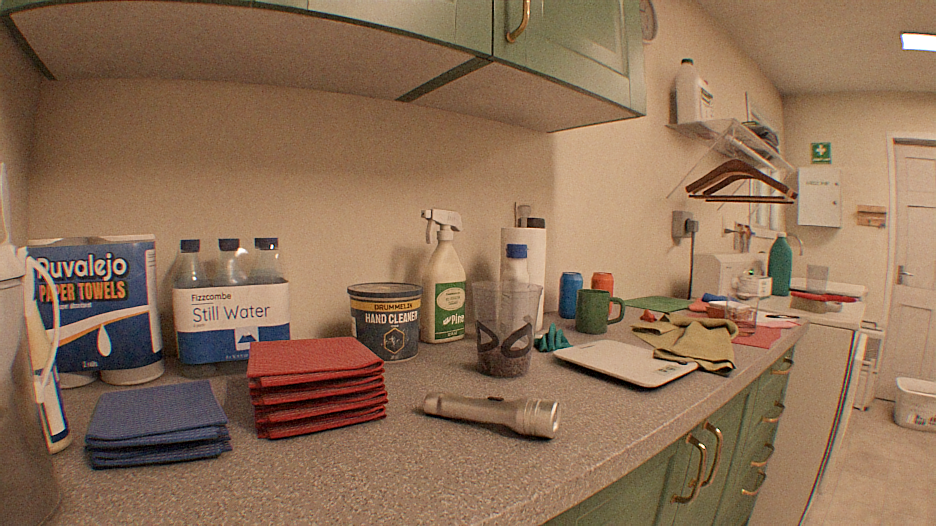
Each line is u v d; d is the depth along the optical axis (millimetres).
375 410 496
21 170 423
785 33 1780
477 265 1057
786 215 2856
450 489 353
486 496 343
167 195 636
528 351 663
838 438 1042
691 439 613
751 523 1230
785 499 1131
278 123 741
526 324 645
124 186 585
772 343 827
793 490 1110
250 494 312
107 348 472
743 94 2127
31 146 451
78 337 445
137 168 596
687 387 595
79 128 514
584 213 1276
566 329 998
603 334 949
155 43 450
